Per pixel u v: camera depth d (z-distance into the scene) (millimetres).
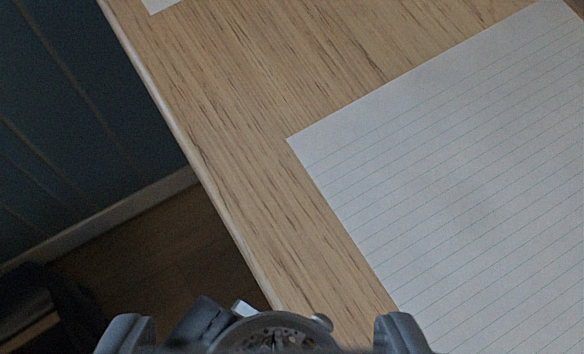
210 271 1242
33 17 707
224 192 295
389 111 313
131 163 1124
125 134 1027
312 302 269
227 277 1236
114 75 881
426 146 303
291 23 342
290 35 338
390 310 267
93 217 1208
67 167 1015
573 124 307
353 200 291
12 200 1004
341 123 311
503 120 309
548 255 276
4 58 735
